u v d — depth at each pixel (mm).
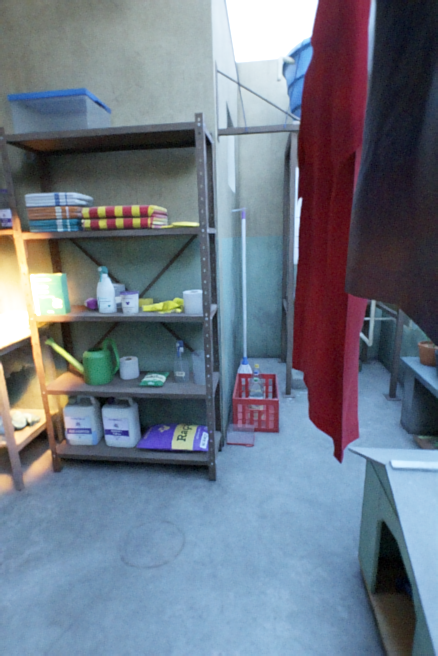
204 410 2125
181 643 1124
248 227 3412
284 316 3478
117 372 2069
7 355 2194
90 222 1614
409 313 205
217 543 1487
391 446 2124
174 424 2044
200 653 1095
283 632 1146
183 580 1330
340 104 361
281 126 1764
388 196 220
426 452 1202
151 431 2004
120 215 1591
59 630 1171
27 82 1781
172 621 1189
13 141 1558
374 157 232
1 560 1436
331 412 509
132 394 1797
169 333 2028
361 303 447
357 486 1797
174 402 2136
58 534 1556
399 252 220
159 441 1910
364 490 1265
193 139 1708
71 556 1445
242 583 1312
